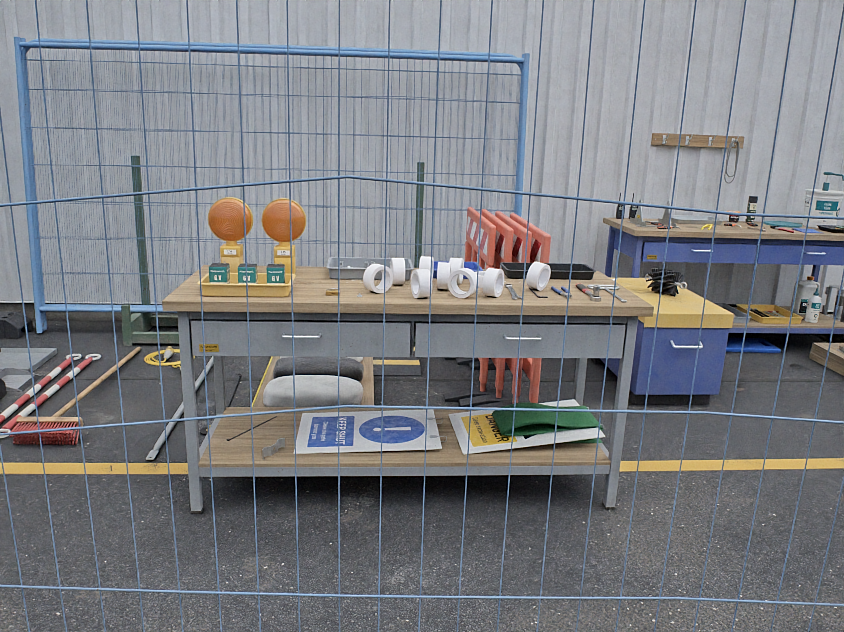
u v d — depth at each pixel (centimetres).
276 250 287.4
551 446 291.7
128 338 468.5
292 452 279.4
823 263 477.1
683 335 381.5
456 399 392.2
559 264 313.8
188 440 264.4
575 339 262.9
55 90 465.1
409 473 275.1
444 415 319.8
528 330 260.6
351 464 272.3
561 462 278.5
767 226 501.5
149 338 470.1
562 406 315.1
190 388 258.8
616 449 278.0
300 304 248.8
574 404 319.6
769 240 471.4
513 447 283.8
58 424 326.3
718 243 519.2
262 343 254.9
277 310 248.9
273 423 305.6
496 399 384.9
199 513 272.9
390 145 488.2
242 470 269.8
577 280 298.9
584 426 294.2
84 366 423.6
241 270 256.2
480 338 260.2
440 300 257.3
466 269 260.8
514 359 373.3
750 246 470.1
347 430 298.4
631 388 394.4
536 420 292.5
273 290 253.3
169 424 345.0
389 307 251.4
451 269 278.3
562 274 298.6
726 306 523.8
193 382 259.6
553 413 304.8
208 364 430.2
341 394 336.8
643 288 434.9
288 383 342.1
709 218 518.9
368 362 409.4
